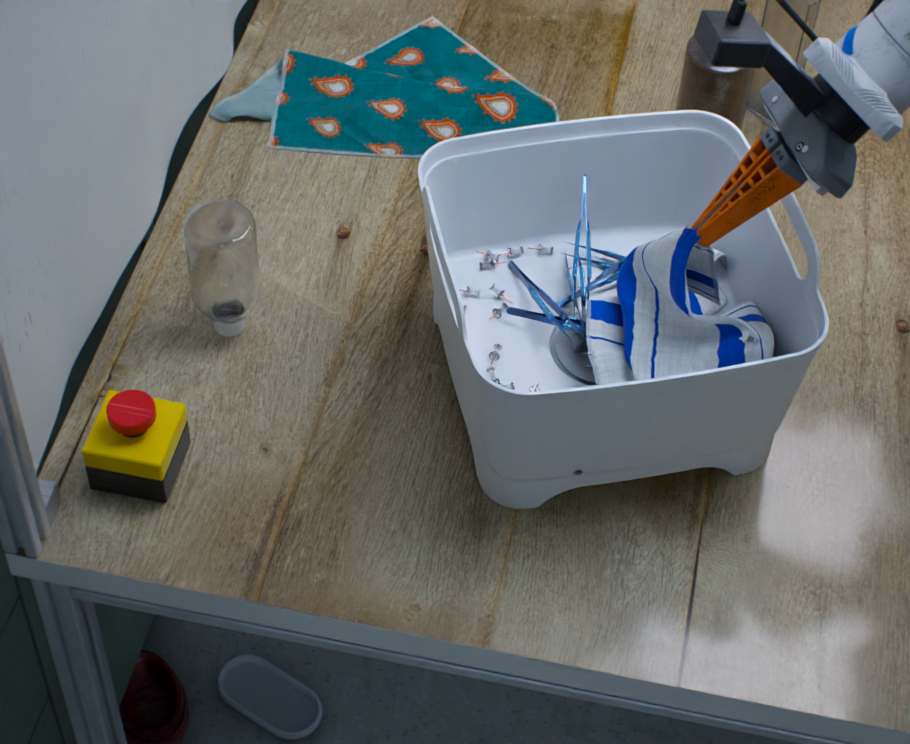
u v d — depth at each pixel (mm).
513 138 1503
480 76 1804
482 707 2302
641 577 1410
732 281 1557
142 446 1402
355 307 1586
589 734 2284
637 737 2285
